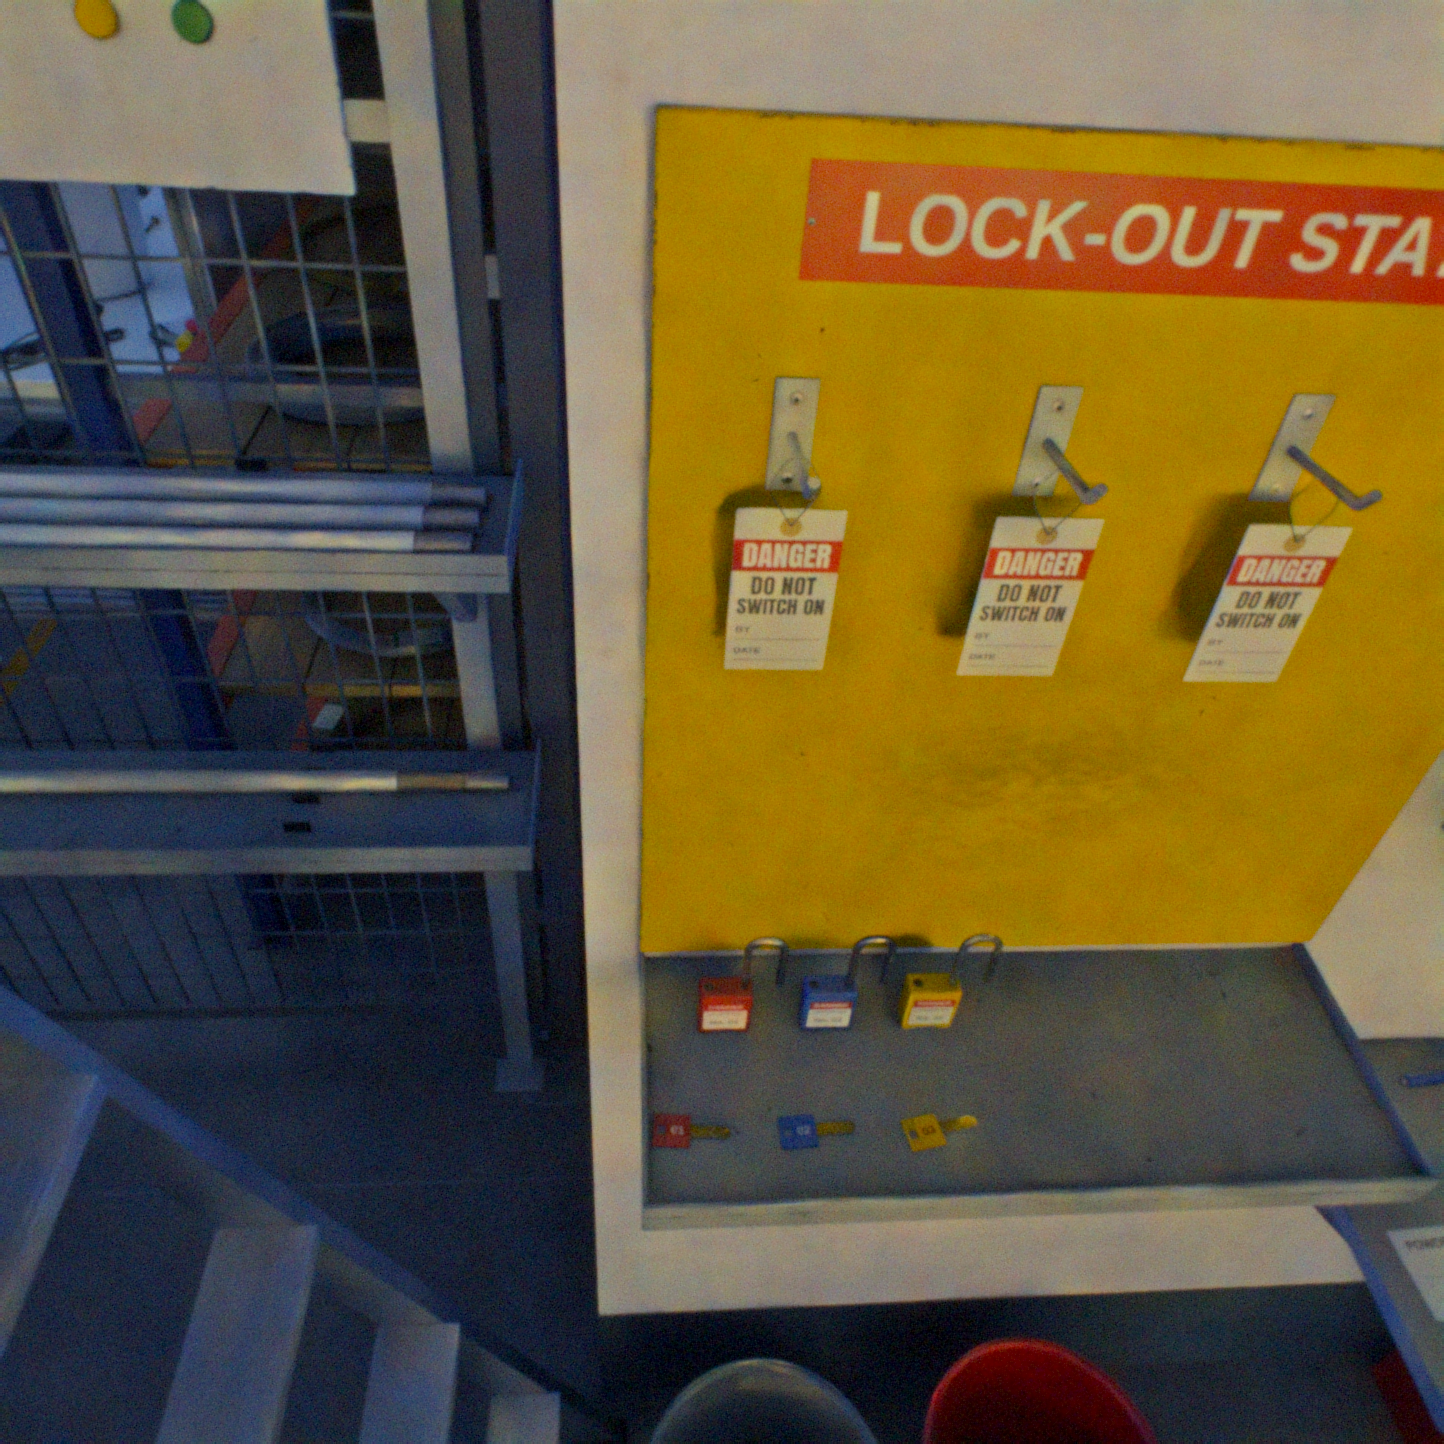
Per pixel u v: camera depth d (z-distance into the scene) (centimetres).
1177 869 77.5
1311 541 54.9
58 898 202.6
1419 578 61.4
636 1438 142.5
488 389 107.1
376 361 164.9
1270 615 57.8
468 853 118.9
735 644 57.8
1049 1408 133.1
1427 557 60.4
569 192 46.1
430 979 194.1
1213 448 55.0
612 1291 124.2
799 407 51.9
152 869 117.3
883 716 65.8
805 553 54.2
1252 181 46.4
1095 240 47.7
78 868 116.5
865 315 49.3
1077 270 48.5
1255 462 55.7
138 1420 140.6
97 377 127.8
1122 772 70.4
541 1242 160.7
